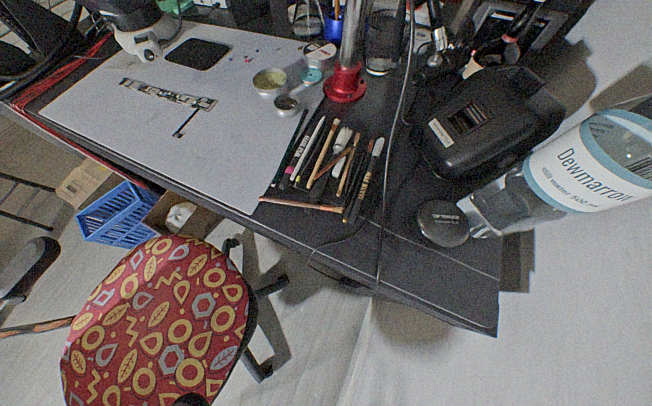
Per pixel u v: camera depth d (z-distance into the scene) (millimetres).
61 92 436
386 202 273
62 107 405
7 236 1110
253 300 537
